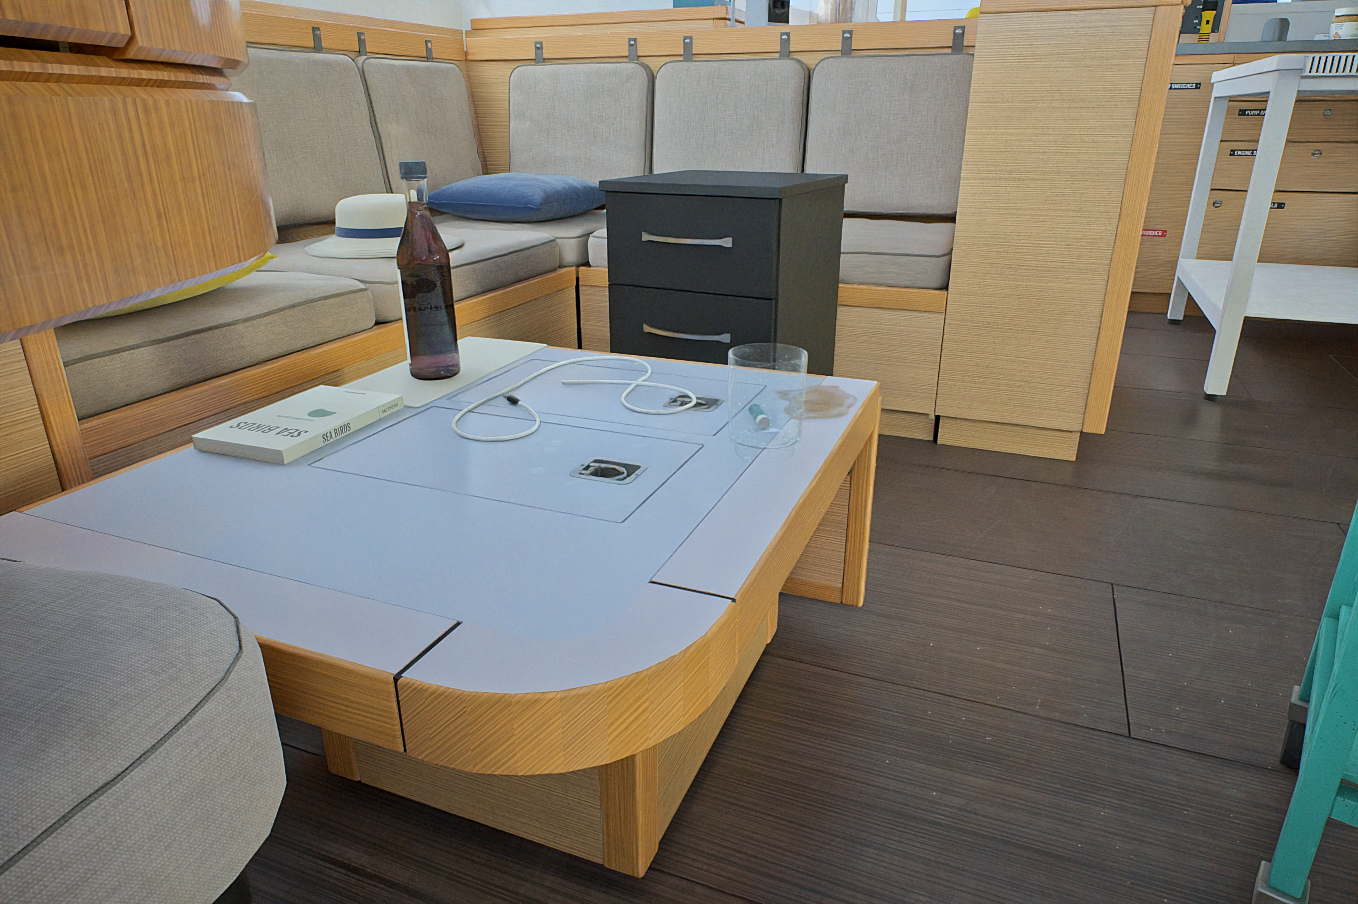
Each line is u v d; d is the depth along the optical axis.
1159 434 2.052
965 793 0.971
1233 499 1.706
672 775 0.895
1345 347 2.805
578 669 0.540
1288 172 2.971
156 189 0.238
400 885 0.857
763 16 2.344
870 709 1.108
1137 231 1.677
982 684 1.156
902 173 2.215
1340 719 0.674
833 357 1.869
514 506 0.766
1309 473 1.828
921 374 1.933
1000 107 1.700
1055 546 1.523
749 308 1.538
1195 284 2.673
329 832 0.921
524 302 1.964
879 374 1.969
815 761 1.020
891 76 2.171
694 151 2.411
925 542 1.539
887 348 1.943
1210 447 1.971
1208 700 1.123
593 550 0.688
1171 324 3.115
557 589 0.632
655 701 0.549
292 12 2.224
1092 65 1.619
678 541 0.702
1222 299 2.371
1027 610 1.328
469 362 1.204
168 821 0.359
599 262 2.165
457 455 0.881
